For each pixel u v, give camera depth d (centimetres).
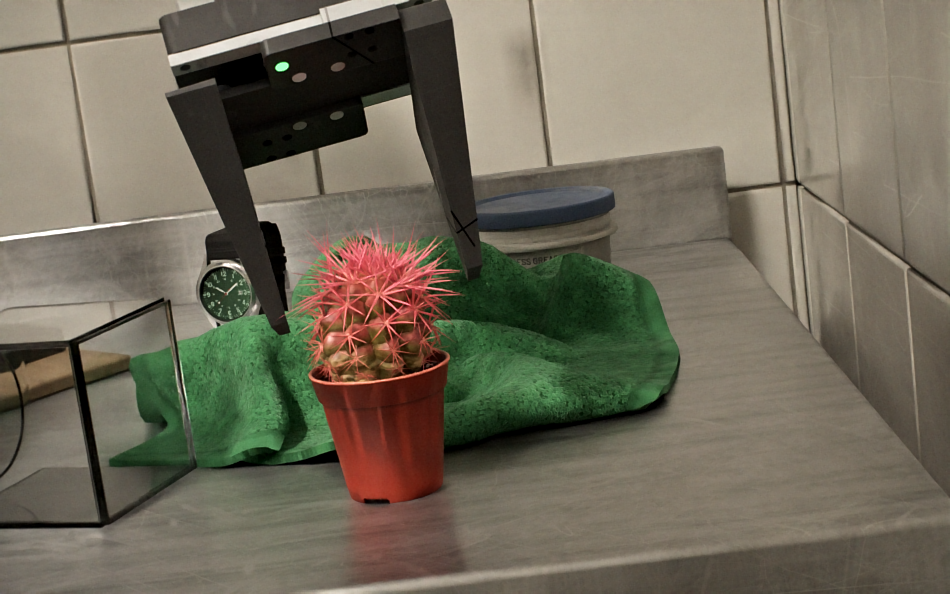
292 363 80.8
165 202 120.8
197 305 117.5
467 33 118.6
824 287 114.3
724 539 60.3
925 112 80.5
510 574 60.2
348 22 66.3
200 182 120.6
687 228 117.3
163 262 117.8
